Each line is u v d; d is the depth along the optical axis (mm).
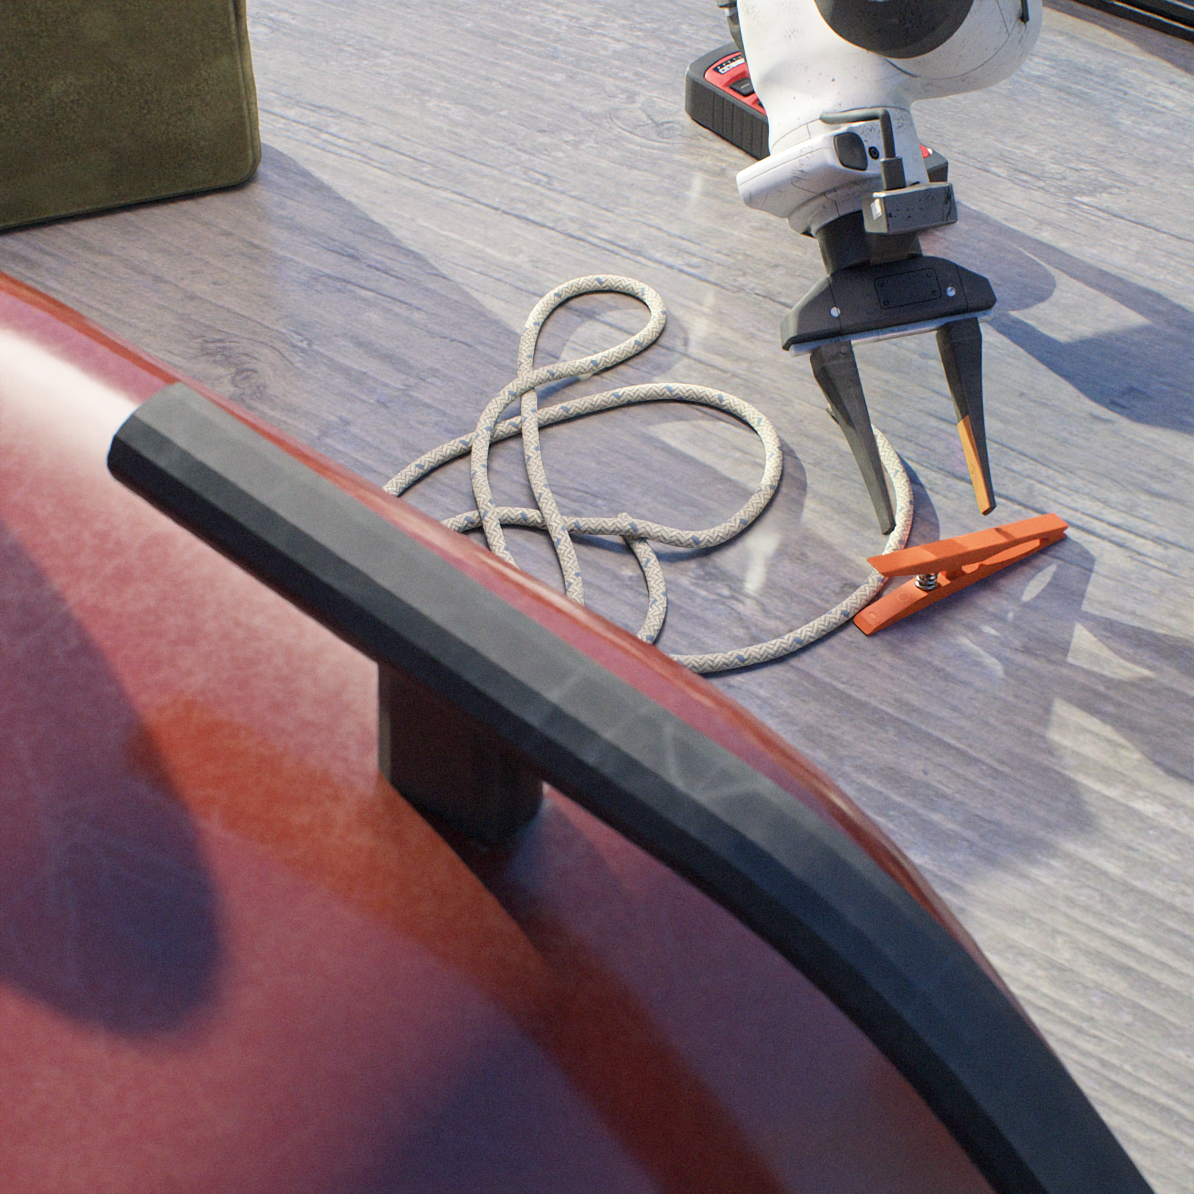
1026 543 1494
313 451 868
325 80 1874
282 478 728
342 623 711
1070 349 1634
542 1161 686
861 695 1412
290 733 763
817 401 1597
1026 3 1427
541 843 744
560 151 1802
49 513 820
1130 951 1280
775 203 1454
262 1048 684
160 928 708
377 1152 672
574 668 698
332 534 717
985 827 1342
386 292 1683
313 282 1692
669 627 1452
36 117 1674
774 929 669
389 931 715
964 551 1452
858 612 1460
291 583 716
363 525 720
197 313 1669
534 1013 709
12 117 1669
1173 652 1434
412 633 701
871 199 1406
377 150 1805
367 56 1898
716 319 1659
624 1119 702
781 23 1477
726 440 1571
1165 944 1283
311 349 1640
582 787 685
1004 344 1638
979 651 1436
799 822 677
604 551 1499
